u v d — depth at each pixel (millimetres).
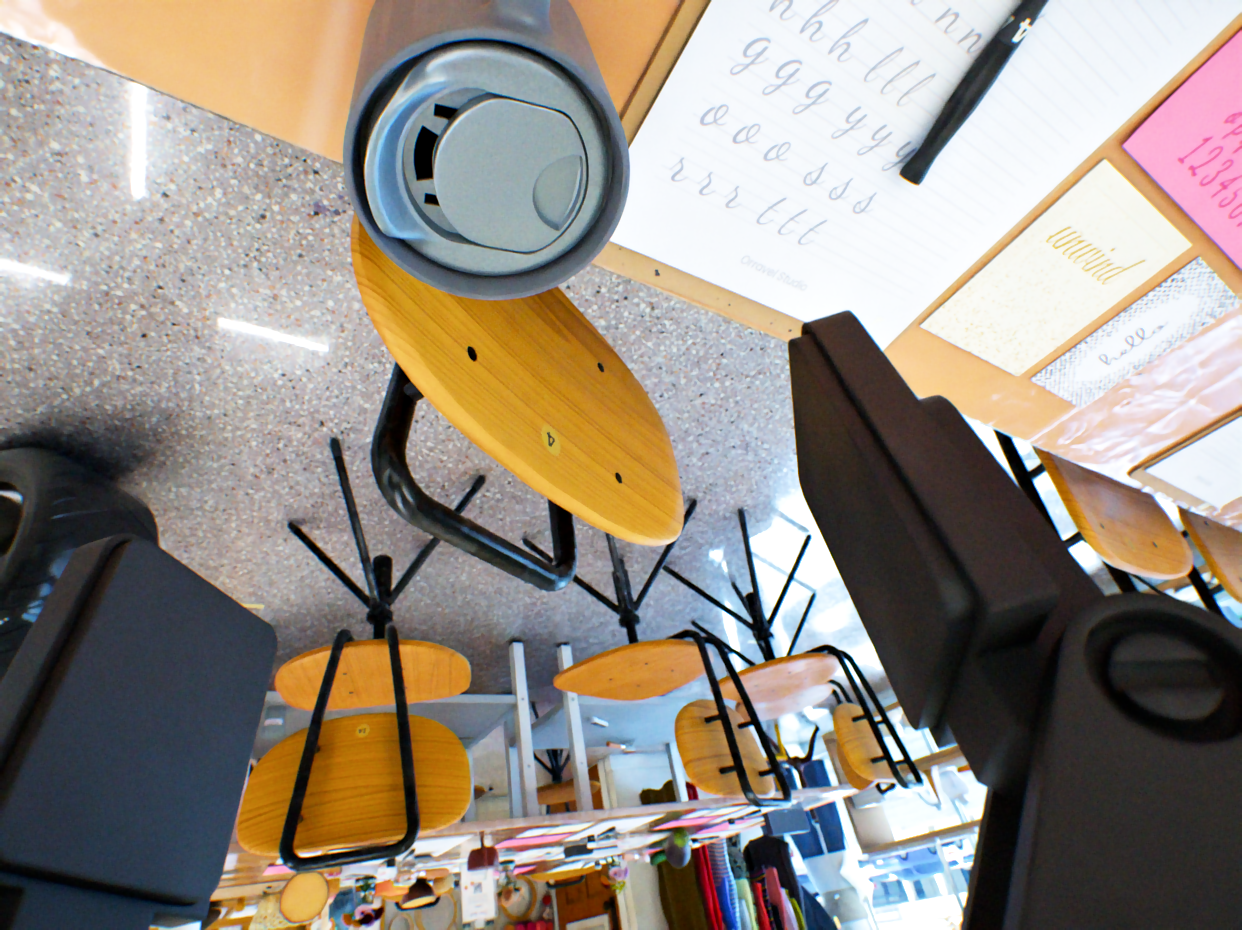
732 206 319
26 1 211
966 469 52
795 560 2236
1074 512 753
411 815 1021
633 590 2423
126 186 961
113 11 219
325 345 1267
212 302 1145
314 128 261
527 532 1961
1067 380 499
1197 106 322
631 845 2704
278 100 250
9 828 57
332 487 1625
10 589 1020
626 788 4464
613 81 267
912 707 65
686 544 2202
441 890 2356
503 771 4416
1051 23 273
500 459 402
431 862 2073
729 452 1809
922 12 260
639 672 1661
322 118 258
